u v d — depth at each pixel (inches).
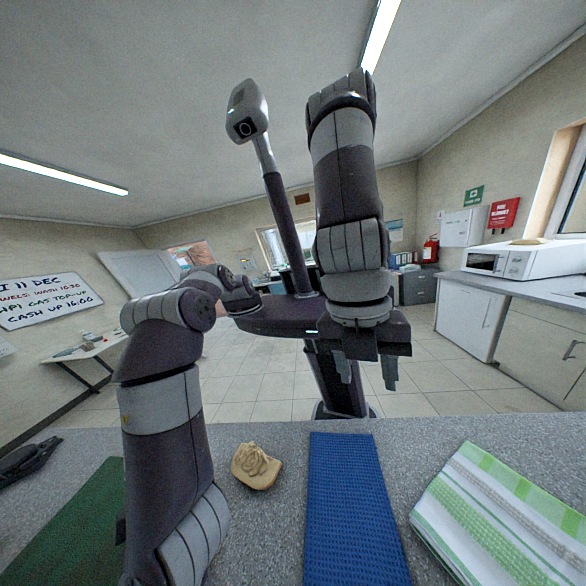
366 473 14.10
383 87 40.53
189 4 21.89
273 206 17.98
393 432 16.69
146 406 5.82
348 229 5.70
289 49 29.01
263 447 17.54
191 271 13.34
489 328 48.24
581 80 37.05
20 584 11.92
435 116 55.98
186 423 6.26
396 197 96.21
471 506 11.36
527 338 40.00
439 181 78.53
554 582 8.64
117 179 56.98
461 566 9.30
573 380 33.98
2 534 14.77
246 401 57.17
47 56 24.17
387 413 45.11
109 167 50.22
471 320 53.50
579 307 29.60
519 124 48.15
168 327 7.36
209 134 44.81
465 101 51.35
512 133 50.06
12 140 35.86
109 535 13.42
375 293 6.08
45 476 18.79
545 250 38.97
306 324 15.84
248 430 19.53
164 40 24.85
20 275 65.74
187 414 6.40
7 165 42.21
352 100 6.42
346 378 8.77
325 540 11.33
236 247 115.95
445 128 64.79
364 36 29.22
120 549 12.62
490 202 60.32
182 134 43.06
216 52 27.48
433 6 26.93
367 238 5.36
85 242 87.82
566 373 34.76
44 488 17.65
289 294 25.52
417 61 35.62
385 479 13.67
